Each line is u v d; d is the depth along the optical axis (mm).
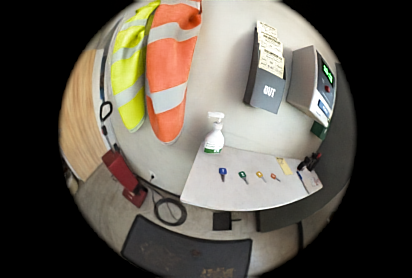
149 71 118
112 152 444
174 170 553
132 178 594
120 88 164
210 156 306
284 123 281
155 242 267
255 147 361
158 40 84
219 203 164
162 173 621
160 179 699
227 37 172
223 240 438
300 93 150
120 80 150
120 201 484
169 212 668
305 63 84
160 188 844
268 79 163
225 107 304
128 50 114
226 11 90
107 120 966
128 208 477
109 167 332
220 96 288
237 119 317
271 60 140
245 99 249
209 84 274
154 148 482
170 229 484
